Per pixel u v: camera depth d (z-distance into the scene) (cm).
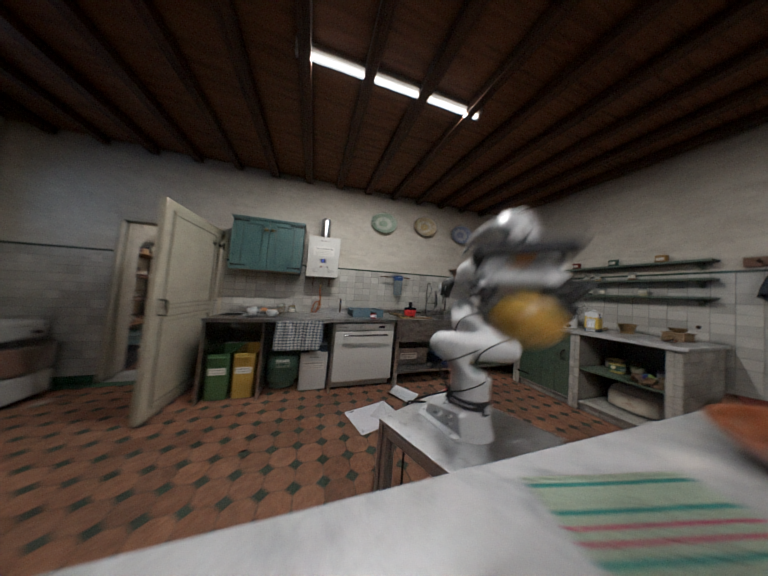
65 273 183.1
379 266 270.4
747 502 31.4
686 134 158.0
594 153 182.7
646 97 131.4
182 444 120.8
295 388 195.2
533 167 205.5
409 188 258.5
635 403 161.9
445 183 231.4
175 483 97.1
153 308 135.9
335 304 252.4
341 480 102.7
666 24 96.9
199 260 181.3
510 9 94.4
